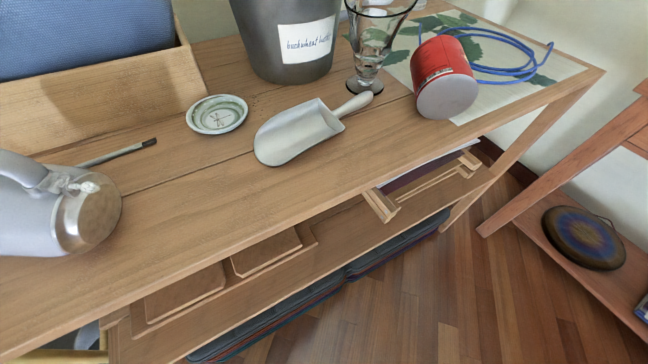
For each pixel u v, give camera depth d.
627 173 0.974
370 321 0.938
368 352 0.879
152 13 0.334
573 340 0.908
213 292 0.543
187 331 0.527
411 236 0.917
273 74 0.451
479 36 0.609
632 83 0.876
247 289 0.580
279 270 0.607
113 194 0.269
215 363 0.855
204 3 0.549
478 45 0.579
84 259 0.265
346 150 0.369
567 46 0.989
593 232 0.969
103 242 0.277
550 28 1.014
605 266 0.894
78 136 0.368
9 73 0.301
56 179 0.212
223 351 0.747
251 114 0.418
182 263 0.264
